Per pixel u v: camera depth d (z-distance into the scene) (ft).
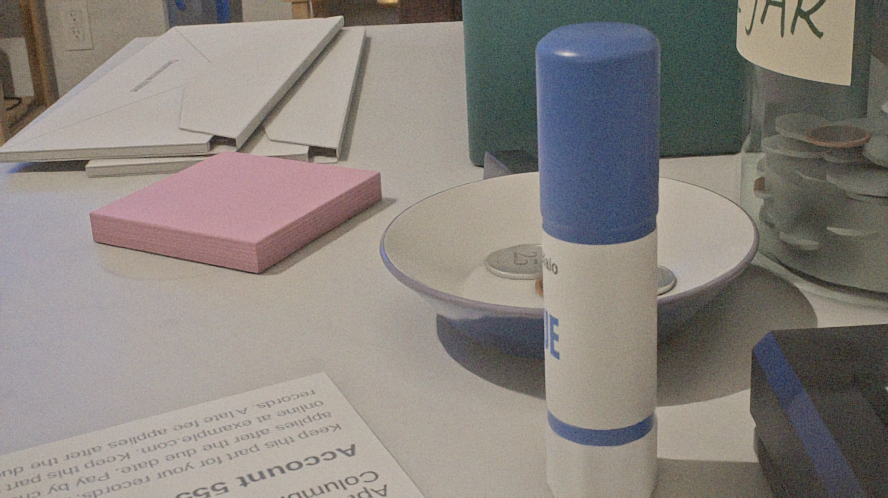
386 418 1.034
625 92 0.784
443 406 1.047
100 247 1.442
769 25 1.160
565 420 0.874
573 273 0.831
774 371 0.873
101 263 1.395
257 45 2.209
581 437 0.871
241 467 0.964
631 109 0.790
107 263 1.394
